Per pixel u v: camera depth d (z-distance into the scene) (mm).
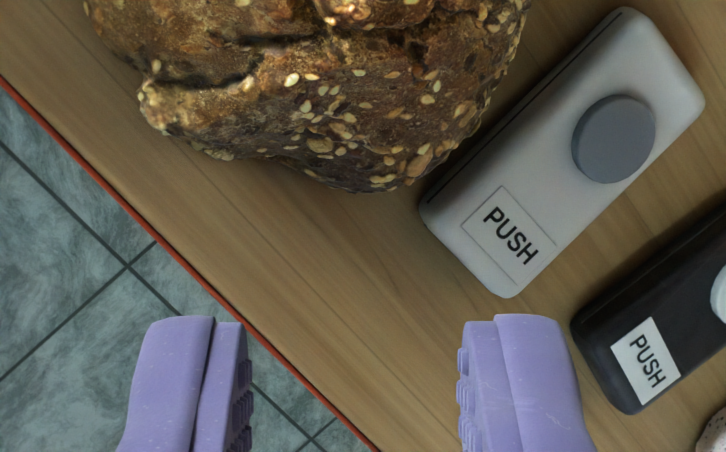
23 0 319
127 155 347
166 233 362
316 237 380
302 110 322
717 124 418
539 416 133
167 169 353
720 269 421
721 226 422
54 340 1394
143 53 321
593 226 417
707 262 418
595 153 377
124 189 351
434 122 344
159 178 354
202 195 361
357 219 383
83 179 1328
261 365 1507
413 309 404
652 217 425
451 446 434
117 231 1367
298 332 392
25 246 1335
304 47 312
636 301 418
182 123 329
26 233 1329
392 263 394
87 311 1394
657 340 423
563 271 420
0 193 1300
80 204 1338
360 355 404
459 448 436
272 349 394
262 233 373
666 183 421
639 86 377
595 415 454
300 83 316
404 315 404
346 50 313
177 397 136
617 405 435
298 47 312
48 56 327
